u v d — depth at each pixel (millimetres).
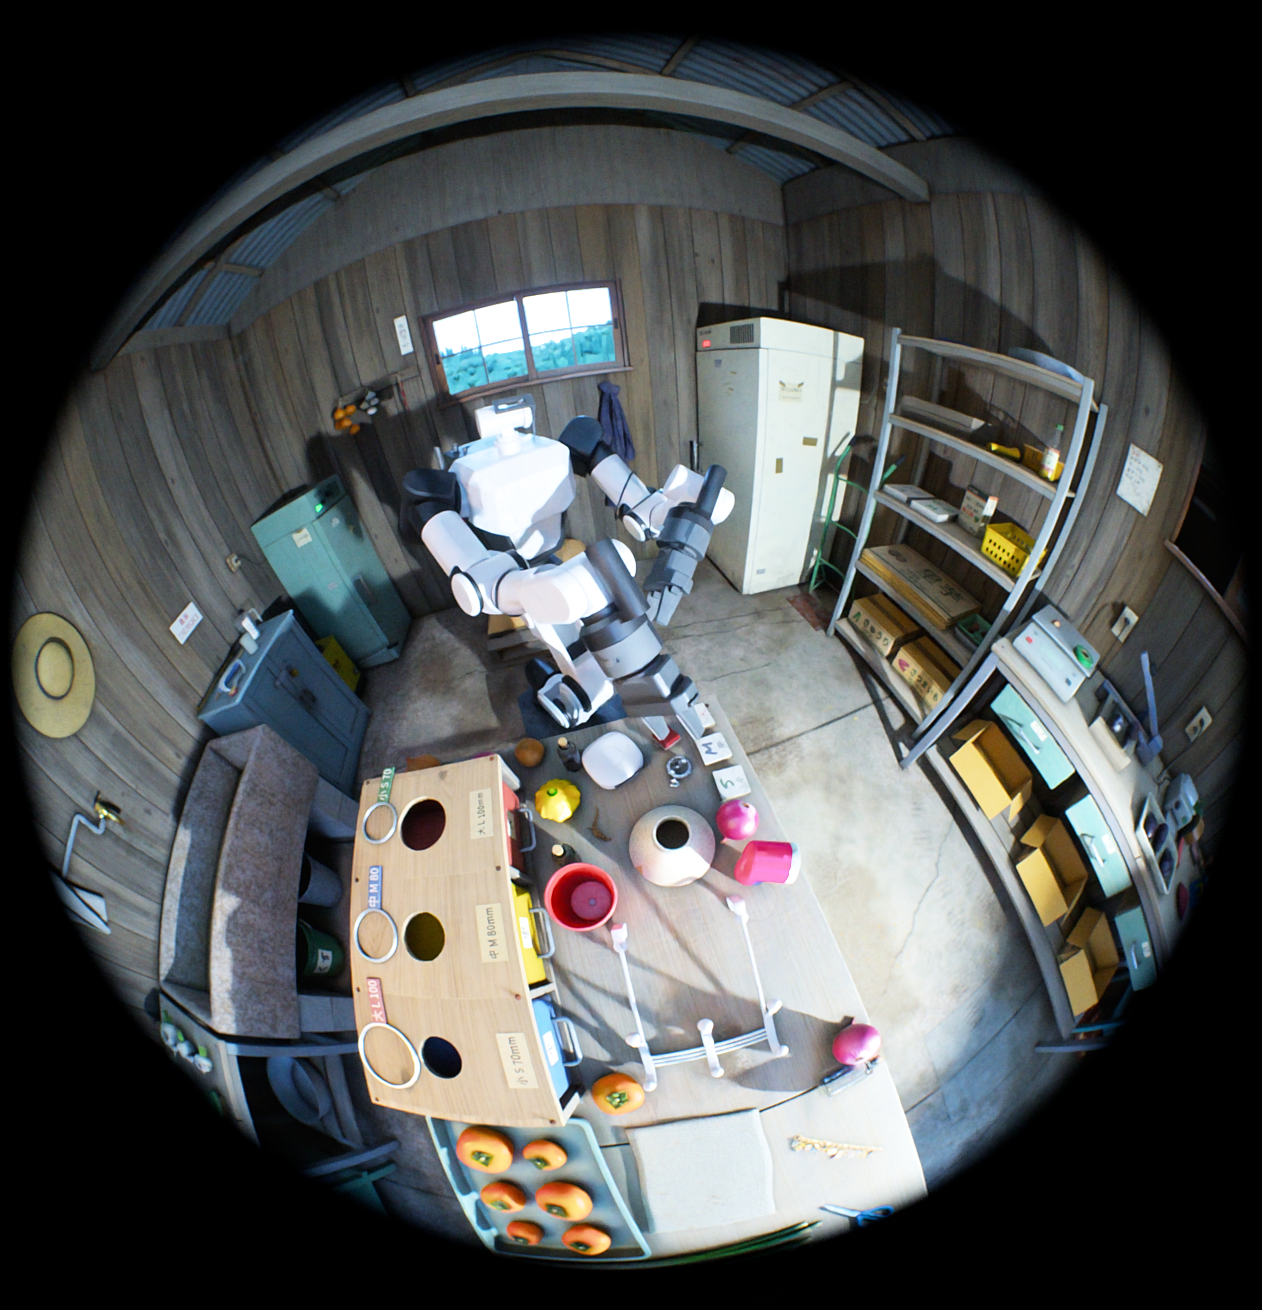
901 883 947
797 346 1209
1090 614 592
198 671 831
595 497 2315
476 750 1627
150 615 556
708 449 2081
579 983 398
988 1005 411
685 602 2310
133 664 451
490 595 557
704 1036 305
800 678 1760
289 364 1016
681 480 560
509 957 335
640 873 533
